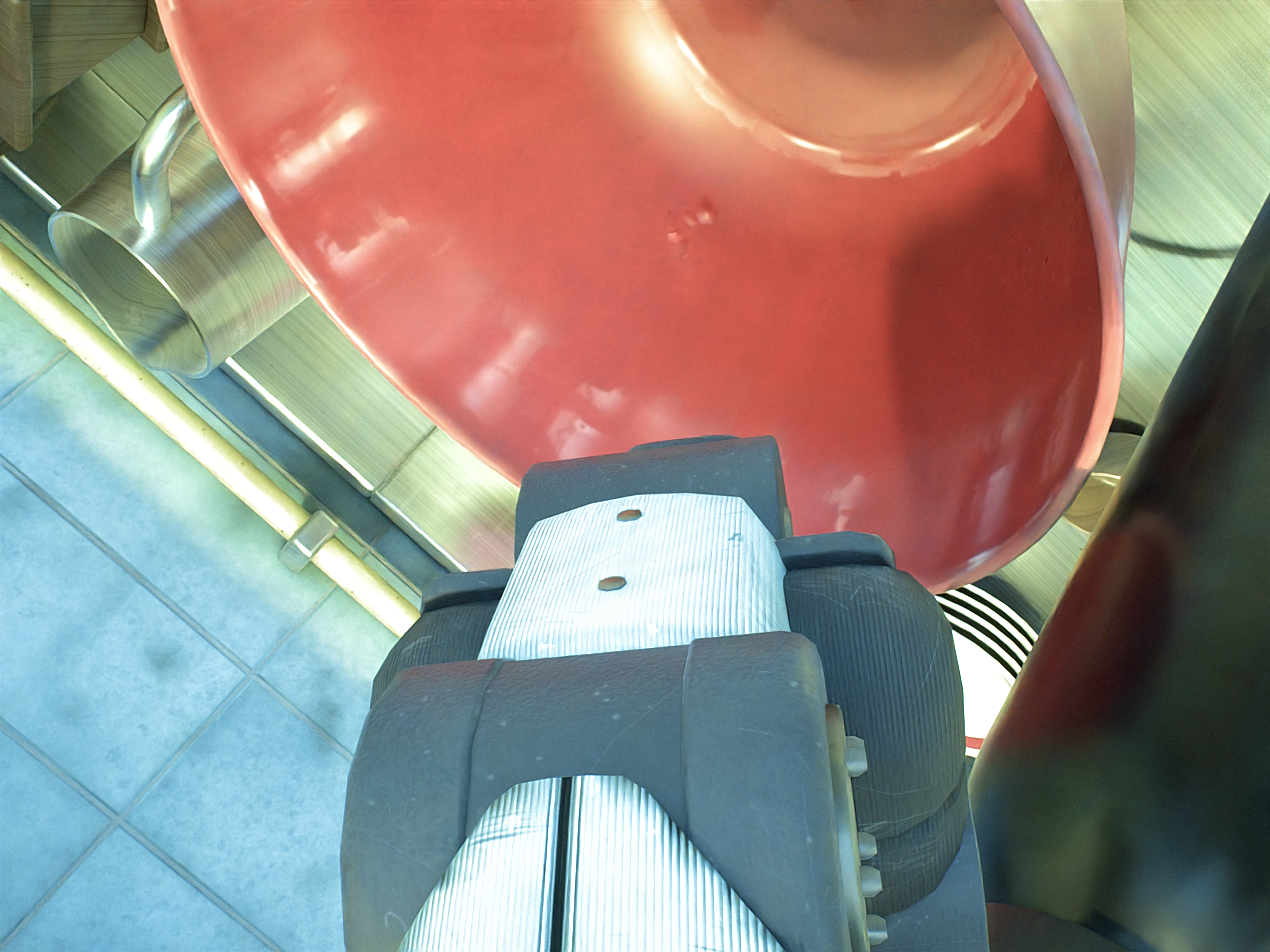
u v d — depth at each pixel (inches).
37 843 24.39
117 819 25.14
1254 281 11.74
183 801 25.73
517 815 2.72
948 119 15.90
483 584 4.27
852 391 16.36
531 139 17.62
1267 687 8.58
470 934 2.58
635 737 2.85
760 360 17.34
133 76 27.61
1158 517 9.96
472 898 2.64
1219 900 7.96
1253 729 8.40
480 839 2.73
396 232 17.07
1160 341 16.75
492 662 3.23
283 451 28.67
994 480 13.25
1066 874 8.33
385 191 16.88
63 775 24.95
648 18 17.33
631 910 2.53
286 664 27.37
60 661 25.47
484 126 17.31
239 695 26.78
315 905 26.25
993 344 14.67
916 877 4.13
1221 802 8.13
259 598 27.54
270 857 26.14
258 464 28.34
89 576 26.15
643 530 3.92
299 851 26.42
